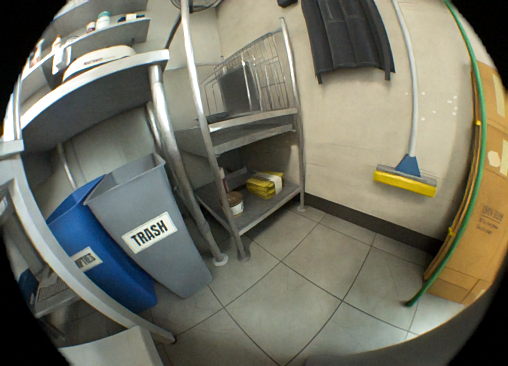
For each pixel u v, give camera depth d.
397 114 0.403
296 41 0.552
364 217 0.692
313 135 0.757
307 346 0.299
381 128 0.481
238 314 0.448
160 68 0.332
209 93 1.020
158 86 0.347
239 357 0.289
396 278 0.402
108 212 0.265
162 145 0.847
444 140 0.276
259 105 0.648
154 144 0.868
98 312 0.310
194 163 1.102
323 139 0.723
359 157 0.612
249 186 0.879
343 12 0.291
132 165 0.580
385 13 0.200
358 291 0.430
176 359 0.250
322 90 0.605
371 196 0.628
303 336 0.337
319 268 0.579
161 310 0.441
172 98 0.857
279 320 0.410
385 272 0.451
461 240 0.183
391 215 0.565
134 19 0.311
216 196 0.944
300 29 0.498
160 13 0.509
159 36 0.609
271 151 1.058
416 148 0.388
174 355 0.264
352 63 0.404
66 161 0.415
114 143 0.677
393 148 0.471
